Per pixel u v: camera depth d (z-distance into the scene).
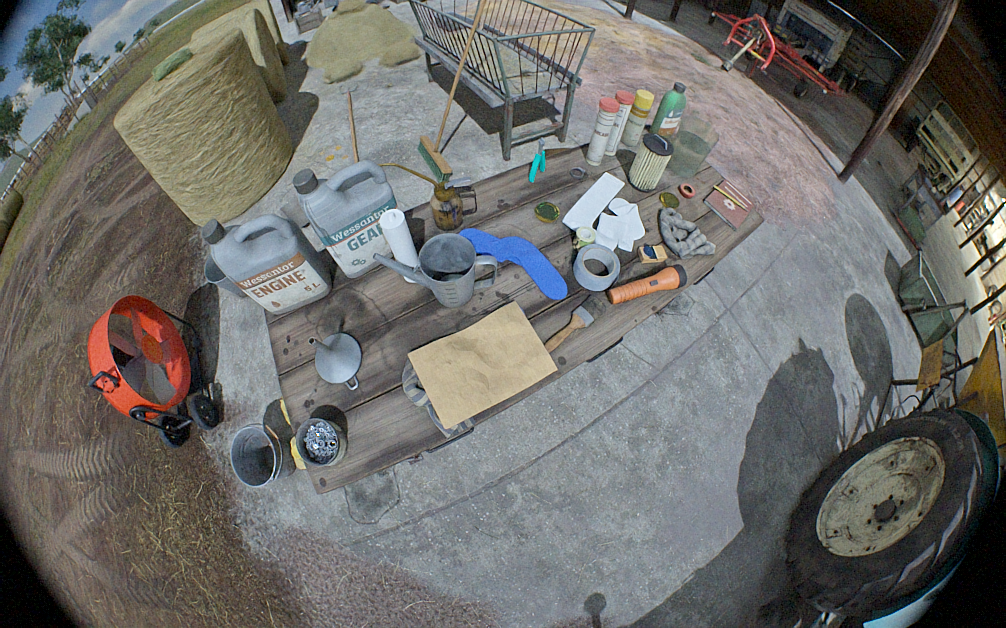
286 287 0.652
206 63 1.174
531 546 1.098
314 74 3.202
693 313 1.662
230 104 1.491
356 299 0.756
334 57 3.285
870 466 0.731
